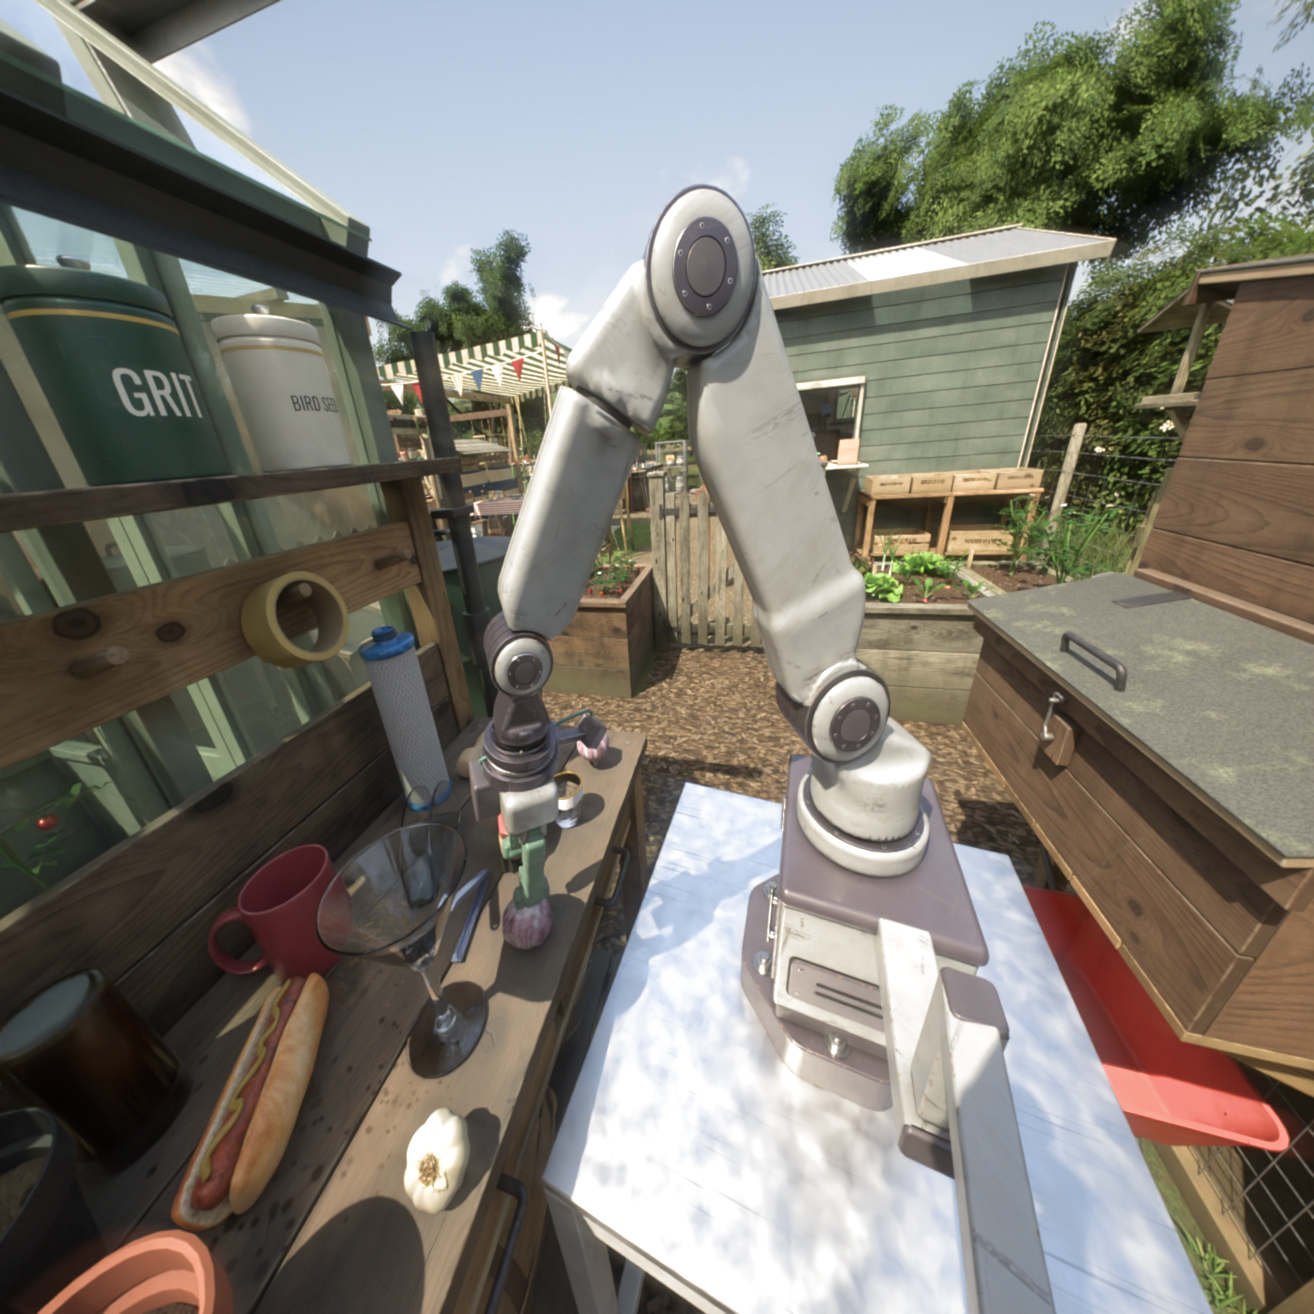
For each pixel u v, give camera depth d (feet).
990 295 11.548
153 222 1.396
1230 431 2.659
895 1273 1.135
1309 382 2.288
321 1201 1.061
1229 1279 2.528
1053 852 2.679
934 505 13.402
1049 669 2.583
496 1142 1.129
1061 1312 1.068
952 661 7.006
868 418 13.241
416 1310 0.915
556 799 1.187
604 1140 1.393
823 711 1.131
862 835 1.287
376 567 2.154
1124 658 2.444
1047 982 1.682
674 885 2.170
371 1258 0.979
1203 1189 2.754
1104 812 2.320
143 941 1.367
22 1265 0.807
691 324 0.799
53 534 1.297
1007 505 12.907
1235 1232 2.604
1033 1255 0.507
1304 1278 2.552
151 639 1.357
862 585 1.057
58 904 1.193
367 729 2.152
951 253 13.118
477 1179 1.074
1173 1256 1.125
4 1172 0.950
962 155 49.644
